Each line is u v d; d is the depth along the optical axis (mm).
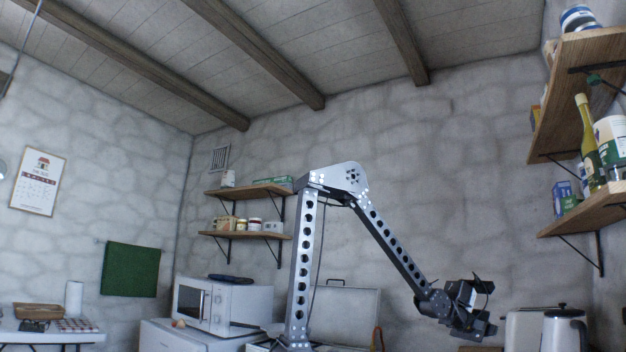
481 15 1182
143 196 2163
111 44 1337
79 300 1464
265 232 1593
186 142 2599
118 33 1347
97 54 1494
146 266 1985
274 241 1845
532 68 1315
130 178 2073
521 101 1307
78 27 1167
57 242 1522
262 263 1840
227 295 1301
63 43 1382
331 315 1420
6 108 1294
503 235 1200
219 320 1272
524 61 1347
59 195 1576
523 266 1109
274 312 1683
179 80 1749
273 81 1829
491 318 1113
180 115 2280
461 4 1143
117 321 1784
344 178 614
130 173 2077
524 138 1264
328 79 1790
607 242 802
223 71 1728
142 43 1444
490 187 1288
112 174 1949
